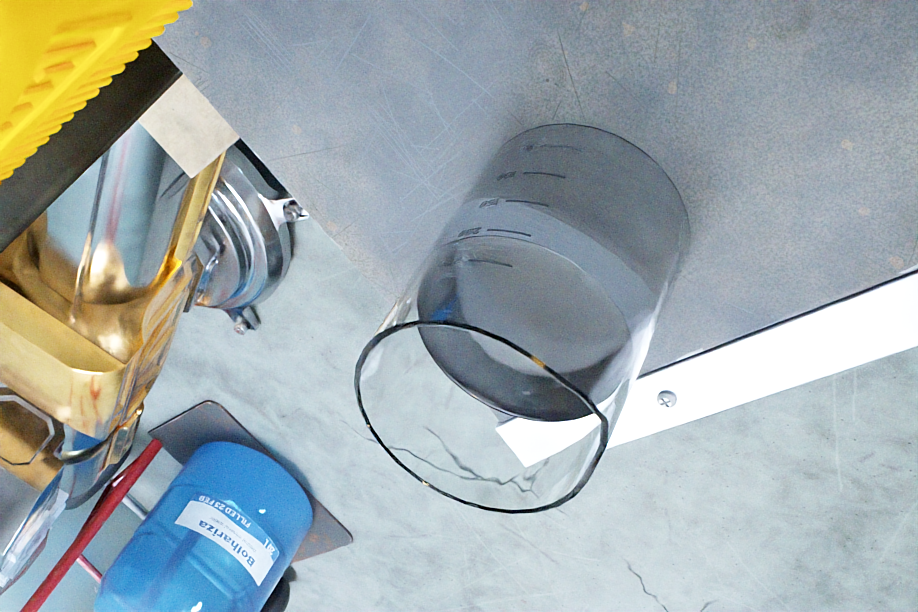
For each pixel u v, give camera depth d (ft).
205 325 6.583
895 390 4.942
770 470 5.574
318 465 7.115
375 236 1.402
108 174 4.034
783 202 1.143
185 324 6.653
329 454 6.984
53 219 4.328
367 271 1.450
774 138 1.099
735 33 1.043
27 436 5.469
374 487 7.037
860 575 5.838
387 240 1.398
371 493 7.096
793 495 5.631
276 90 1.305
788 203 1.142
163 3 0.300
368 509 7.234
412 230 1.370
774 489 5.654
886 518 5.489
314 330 6.222
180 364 6.954
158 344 5.705
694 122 1.121
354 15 1.193
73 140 2.777
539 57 1.140
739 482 5.719
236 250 5.556
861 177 1.092
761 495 5.721
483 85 1.189
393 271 1.431
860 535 5.638
